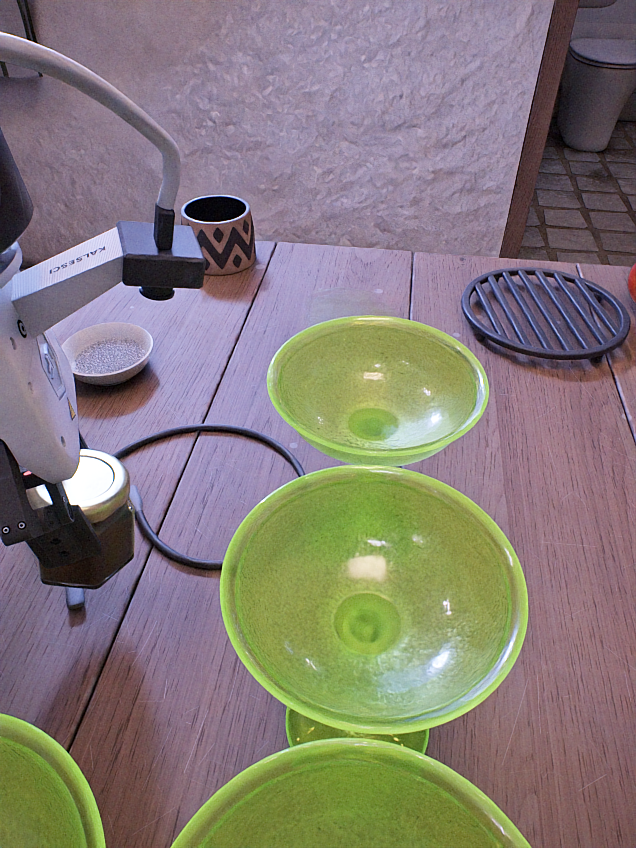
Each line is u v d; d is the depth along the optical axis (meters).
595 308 0.692
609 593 0.444
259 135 1.880
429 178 1.895
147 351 0.628
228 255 0.753
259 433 0.553
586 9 3.163
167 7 1.689
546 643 0.415
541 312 0.689
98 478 0.372
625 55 2.899
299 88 1.778
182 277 0.285
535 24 1.601
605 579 0.452
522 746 0.367
